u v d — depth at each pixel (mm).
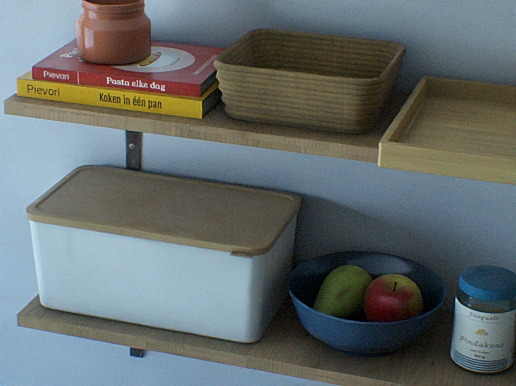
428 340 1513
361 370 1444
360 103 1333
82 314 1553
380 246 1584
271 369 1465
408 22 1463
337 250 1605
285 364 1457
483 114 1418
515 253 1530
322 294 1509
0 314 1818
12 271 1782
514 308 1456
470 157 1231
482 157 1227
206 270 1464
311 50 1487
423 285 1541
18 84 1453
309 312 1440
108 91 1419
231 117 1402
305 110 1356
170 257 1473
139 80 1411
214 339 1505
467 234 1540
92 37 1440
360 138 1346
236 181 1614
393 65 1376
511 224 1517
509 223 1518
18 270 1778
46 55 1632
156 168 1644
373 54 1465
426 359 1470
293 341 1504
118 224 1480
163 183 1609
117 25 1433
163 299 1501
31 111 1436
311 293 1554
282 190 1598
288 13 1506
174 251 1467
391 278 1500
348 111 1341
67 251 1517
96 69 1436
